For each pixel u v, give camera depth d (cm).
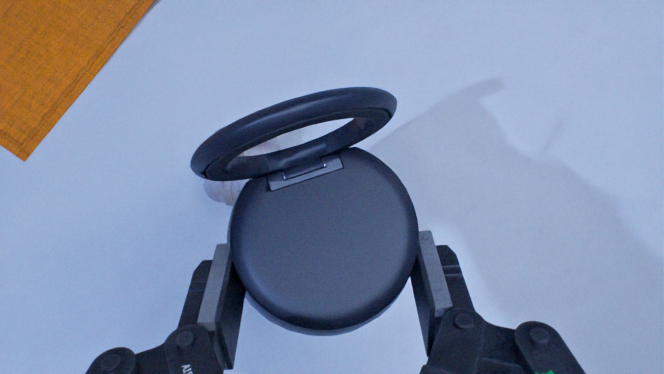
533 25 40.8
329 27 39.8
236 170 15.0
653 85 40.6
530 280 37.9
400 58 39.8
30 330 35.5
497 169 39.0
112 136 37.7
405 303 37.2
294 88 39.0
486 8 40.7
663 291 38.3
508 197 38.7
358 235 15.9
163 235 36.9
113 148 37.6
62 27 38.2
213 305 15.0
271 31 39.5
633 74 40.6
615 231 38.8
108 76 38.3
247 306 36.6
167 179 37.5
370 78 39.4
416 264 16.6
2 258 36.1
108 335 35.8
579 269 38.2
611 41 40.9
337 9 40.1
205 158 12.5
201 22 39.3
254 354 36.1
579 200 39.0
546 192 38.9
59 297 36.0
